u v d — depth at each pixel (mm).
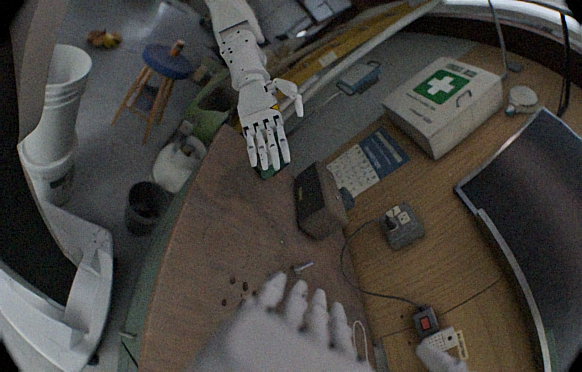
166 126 1457
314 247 470
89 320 281
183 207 254
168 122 1501
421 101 557
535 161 246
